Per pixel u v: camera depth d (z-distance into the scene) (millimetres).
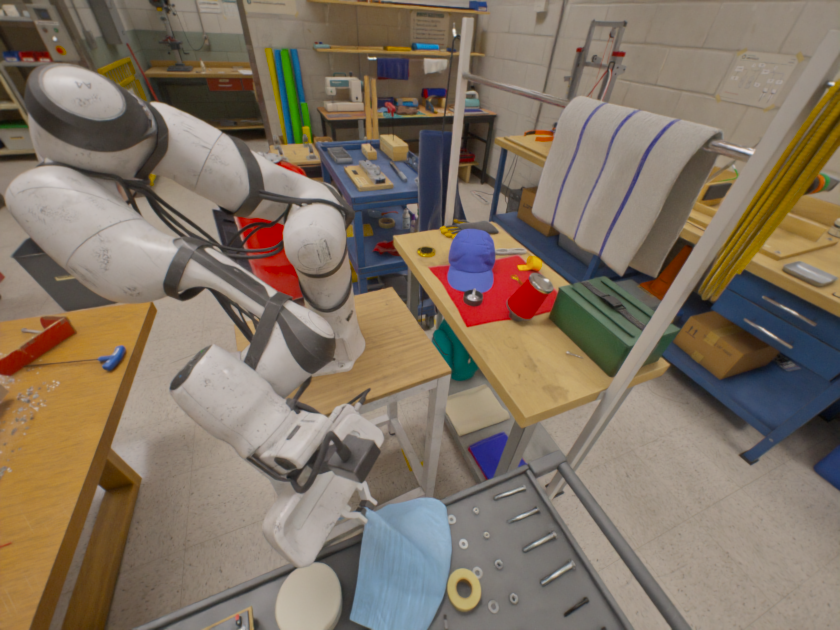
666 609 559
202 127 542
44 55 3765
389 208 2266
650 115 615
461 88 1142
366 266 1667
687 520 1385
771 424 1510
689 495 1461
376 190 1576
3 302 2180
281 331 479
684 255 2064
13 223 2946
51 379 862
